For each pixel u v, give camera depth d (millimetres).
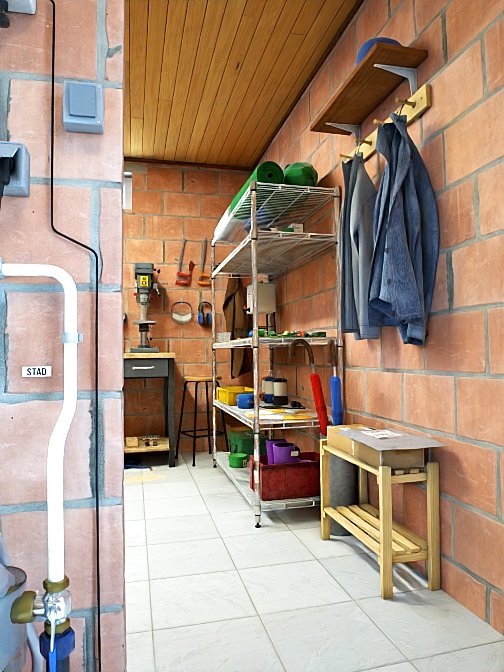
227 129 3304
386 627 1319
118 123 901
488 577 1321
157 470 3189
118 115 902
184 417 3776
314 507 2385
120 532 871
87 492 862
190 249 3845
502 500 1276
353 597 1490
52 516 651
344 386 2258
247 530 2084
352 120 2038
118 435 878
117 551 868
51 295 861
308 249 2601
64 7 887
